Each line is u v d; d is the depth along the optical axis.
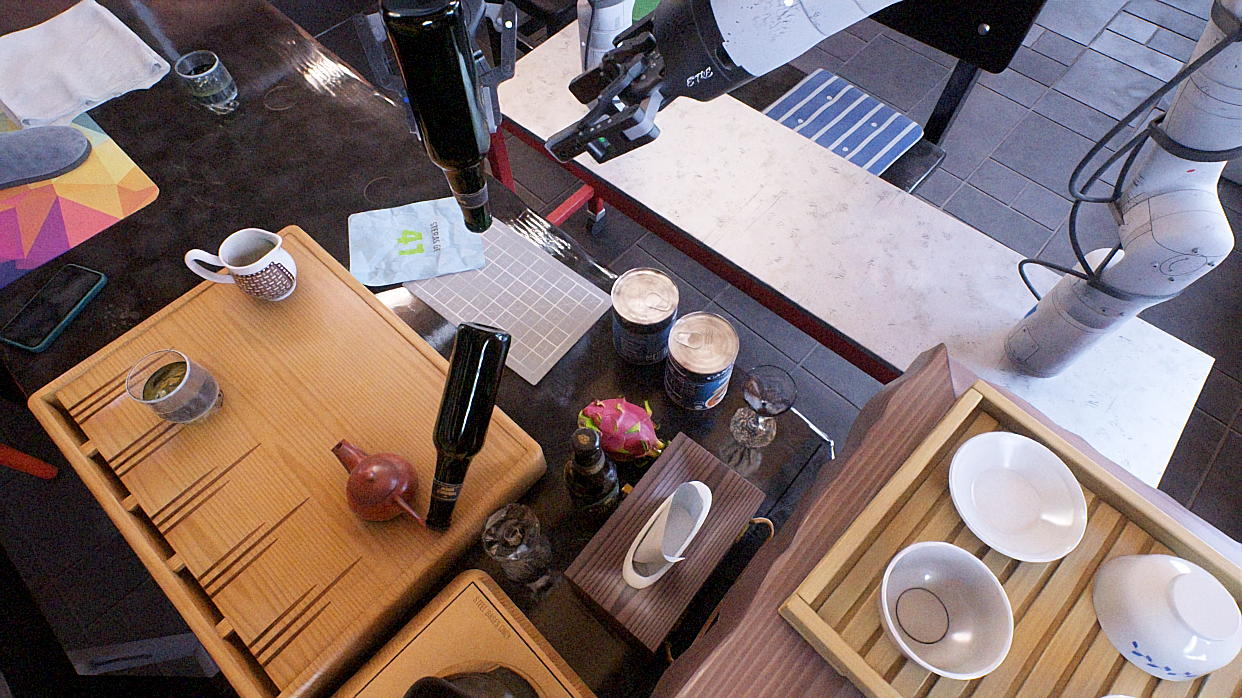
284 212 1.058
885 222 1.123
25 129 1.070
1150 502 0.401
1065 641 0.349
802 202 1.143
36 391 0.898
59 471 1.588
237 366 0.849
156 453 0.792
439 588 0.775
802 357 1.774
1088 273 0.790
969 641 0.338
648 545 0.690
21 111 1.143
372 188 1.086
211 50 1.254
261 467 0.783
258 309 0.891
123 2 1.323
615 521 0.719
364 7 2.517
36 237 1.025
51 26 1.266
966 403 0.405
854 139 1.498
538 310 0.966
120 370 0.846
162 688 0.902
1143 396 0.963
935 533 0.377
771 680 0.351
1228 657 0.323
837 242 1.100
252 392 0.831
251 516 0.754
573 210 1.780
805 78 1.605
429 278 0.993
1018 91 2.312
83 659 1.041
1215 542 0.389
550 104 1.261
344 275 0.917
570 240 1.036
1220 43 0.543
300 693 0.664
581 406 0.893
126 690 0.839
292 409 0.819
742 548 0.801
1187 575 0.332
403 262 1.003
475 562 0.790
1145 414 0.949
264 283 0.848
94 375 0.843
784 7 0.388
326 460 0.787
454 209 1.057
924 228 1.117
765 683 0.350
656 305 0.844
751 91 1.639
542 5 1.805
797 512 0.418
